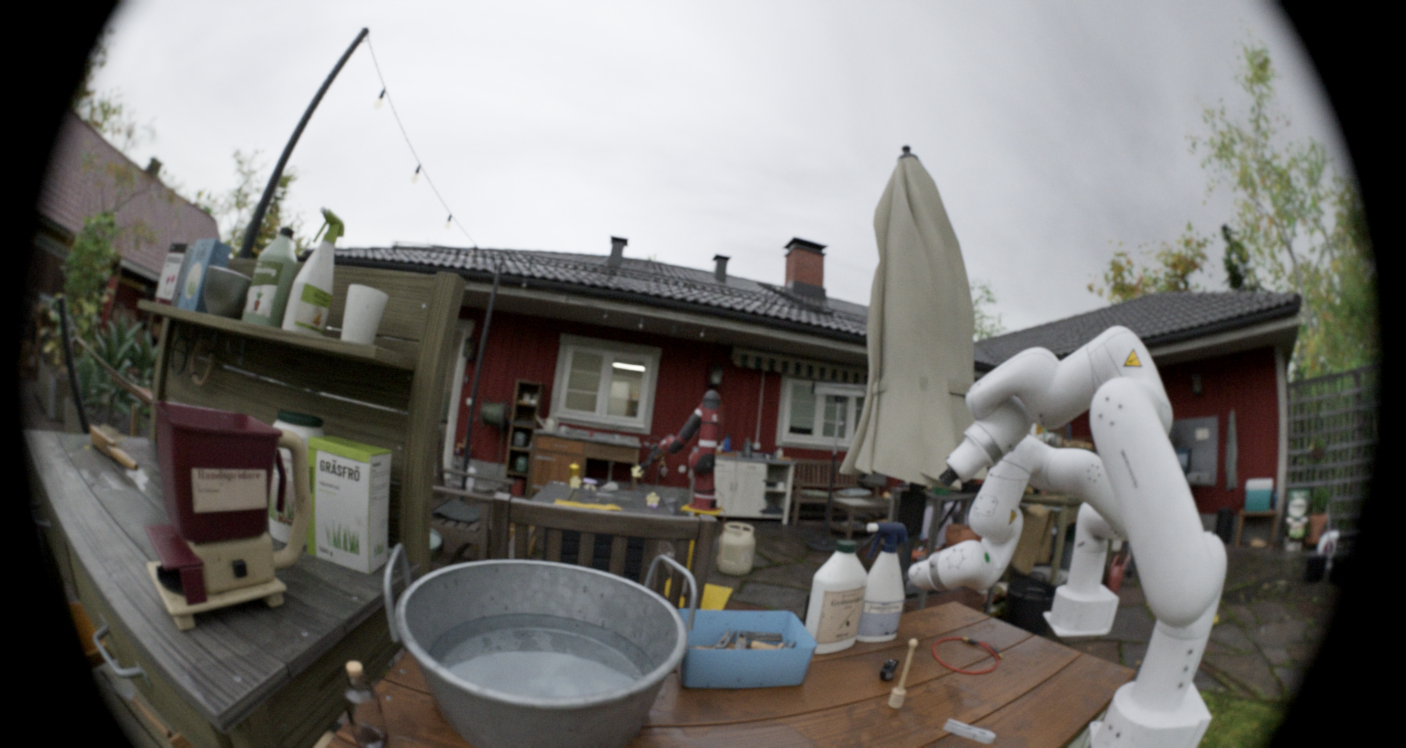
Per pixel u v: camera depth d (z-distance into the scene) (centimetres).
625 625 50.7
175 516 13.5
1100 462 43.6
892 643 57.2
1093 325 495.6
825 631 55.7
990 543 57.3
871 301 159.3
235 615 17.4
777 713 39.1
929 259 127.4
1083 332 472.7
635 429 530.0
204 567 15.2
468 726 23.9
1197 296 269.9
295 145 69.4
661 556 52.3
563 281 435.7
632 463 515.8
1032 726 25.5
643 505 229.7
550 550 102.7
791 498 517.8
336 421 54.2
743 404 567.7
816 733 34.5
